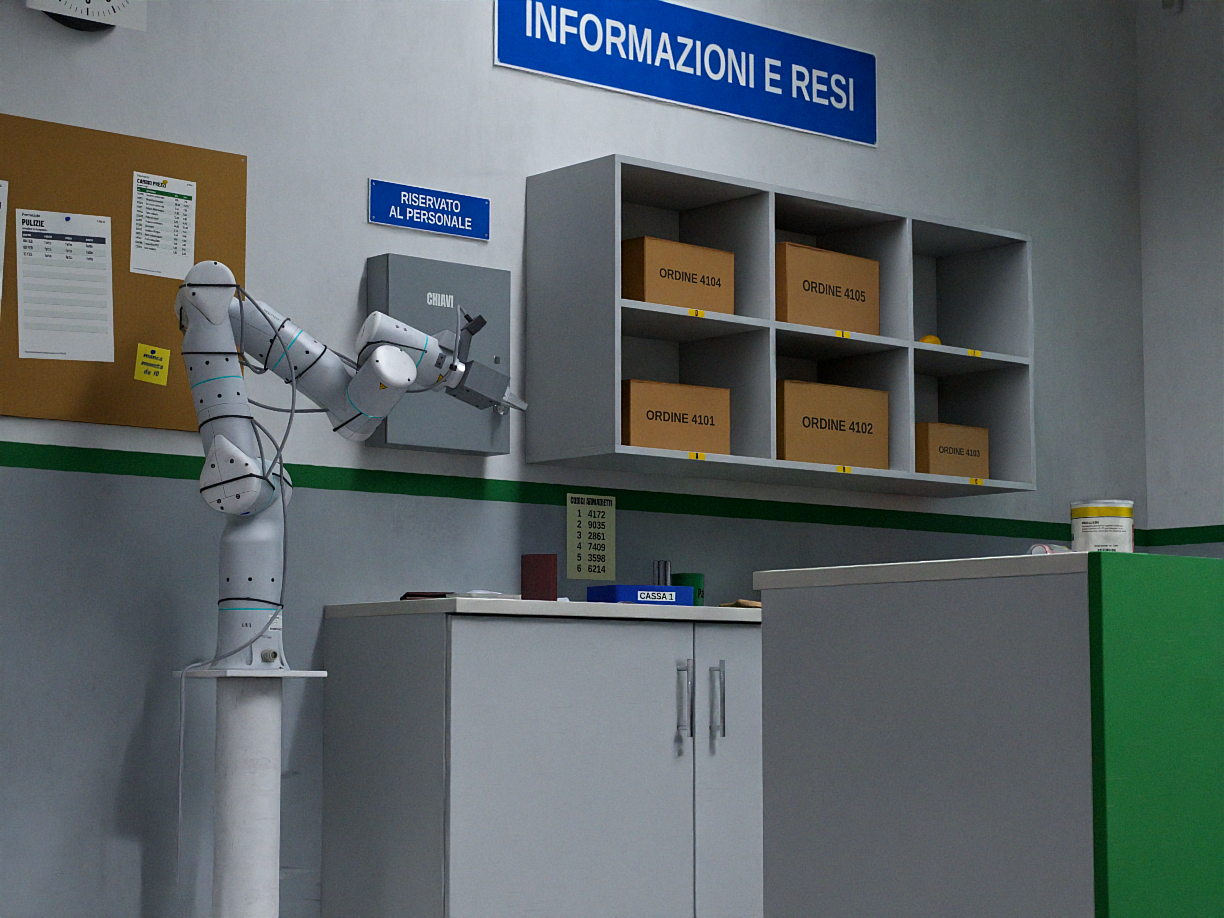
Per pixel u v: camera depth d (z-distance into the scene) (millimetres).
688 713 5214
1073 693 3416
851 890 3713
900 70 6568
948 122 6682
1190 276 7074
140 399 4937
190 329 4761
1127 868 3380
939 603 3617
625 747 5141
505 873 4905
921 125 6607
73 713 4796
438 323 5363
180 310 4831
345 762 5108
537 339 5597
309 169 5270
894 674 3676
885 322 6090
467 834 4850
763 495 6099
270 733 4719
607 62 5859
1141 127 7245
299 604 5165
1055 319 6921
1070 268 6985
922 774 3620
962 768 3562
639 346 5863
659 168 5516
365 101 5383
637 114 5919
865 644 3726
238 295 4789
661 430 5516
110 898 4818
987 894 3510
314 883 5134
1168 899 3435
